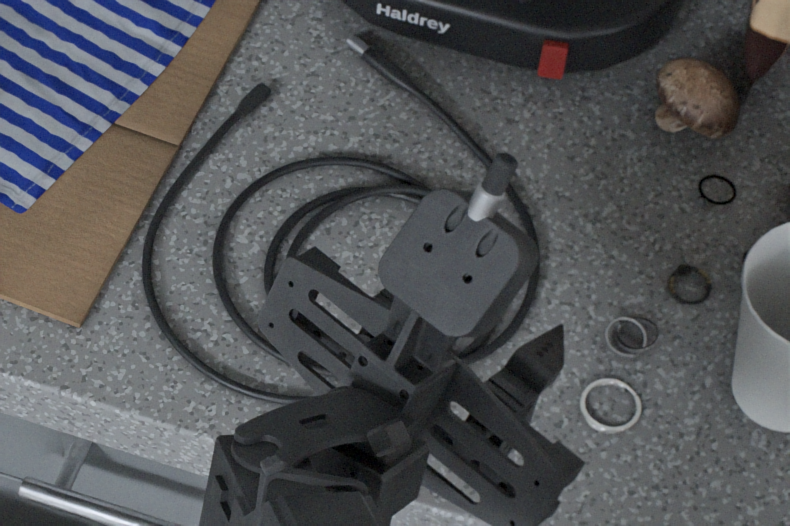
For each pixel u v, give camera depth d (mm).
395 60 1242
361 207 1192
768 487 1101
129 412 1133
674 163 1202
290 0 1266
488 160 1200
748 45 1192
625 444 1115
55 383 1142
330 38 1251
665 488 1102
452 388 968
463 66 1239
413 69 1239
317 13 1260
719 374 1135
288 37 1252
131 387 1139
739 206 1187
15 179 1200
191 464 1150
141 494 1286
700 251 1173
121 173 1202
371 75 1237
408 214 1189
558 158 1205
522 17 1202
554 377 997
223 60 1239
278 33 1254
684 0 1243
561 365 1005
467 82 1233
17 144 1212
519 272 903
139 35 1248
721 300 1157
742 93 1225
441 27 1221
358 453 928
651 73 1233
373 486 922
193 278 1172
